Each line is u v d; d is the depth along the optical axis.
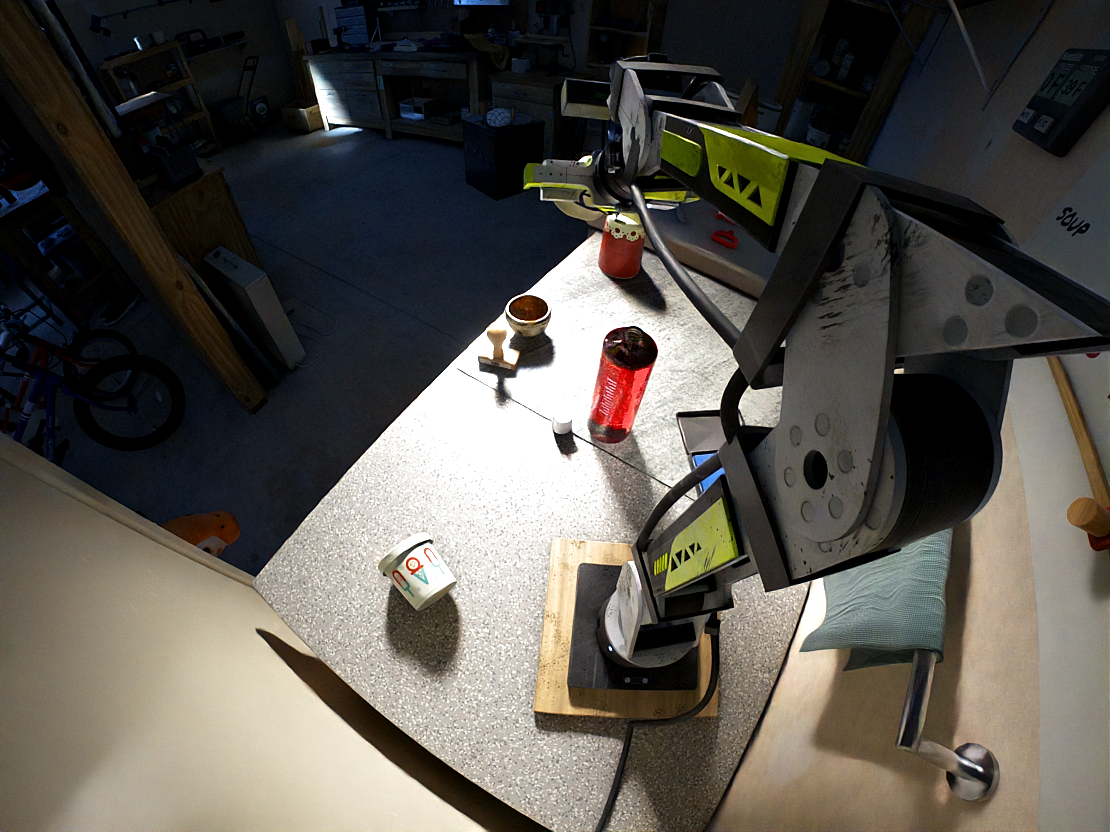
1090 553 0.133
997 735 0.140
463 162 3.097
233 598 0.477
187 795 0.140
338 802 0.235
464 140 2.556
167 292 1.057
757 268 0.860
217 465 1.497
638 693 0.397
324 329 1.956
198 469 1.478
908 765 0.181
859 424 0.093
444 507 0.530
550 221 2.554
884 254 0.078
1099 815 0.077
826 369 0.105
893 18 0.982
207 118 3.354
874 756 0.212
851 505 0.095
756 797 0.299
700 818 0.324
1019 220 0.299
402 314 2.021
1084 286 0.061
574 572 0.476
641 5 2.106
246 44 3.434
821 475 0.118
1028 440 0.208
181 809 0.130
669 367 0.676
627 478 0.565
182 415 1.553
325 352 1.869
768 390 0.661
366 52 2.753
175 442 1.541
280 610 0.434
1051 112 0.242
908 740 0.150
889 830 0.161
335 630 0.429
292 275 2.216
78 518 0.266
